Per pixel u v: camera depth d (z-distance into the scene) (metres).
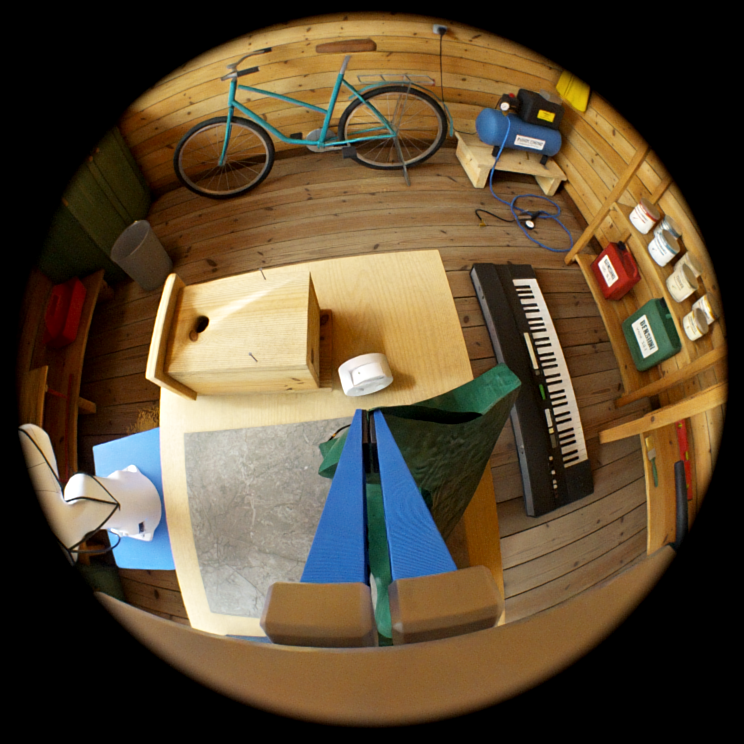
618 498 1.068
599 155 1.155
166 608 0.892
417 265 0.636
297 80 1.168
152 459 0.607
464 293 1.378
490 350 1.292
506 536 1.053
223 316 0.443
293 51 0.965
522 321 1.247
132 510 0.478
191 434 0.518
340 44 0.779
